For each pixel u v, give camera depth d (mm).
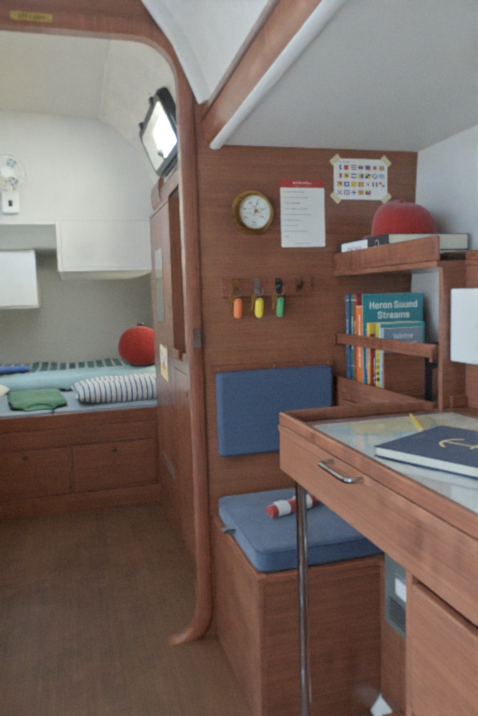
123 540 2754
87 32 1697
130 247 3050
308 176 1909
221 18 1468
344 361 2000
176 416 2577
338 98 1453
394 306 1862
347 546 1537
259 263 1891
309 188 1913
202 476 1889
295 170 1896
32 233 3306
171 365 2630
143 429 3203
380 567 1546
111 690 1701
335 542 1527
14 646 1934
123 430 3175
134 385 3267
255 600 1492
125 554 2603
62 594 2266
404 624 1283
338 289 1971
